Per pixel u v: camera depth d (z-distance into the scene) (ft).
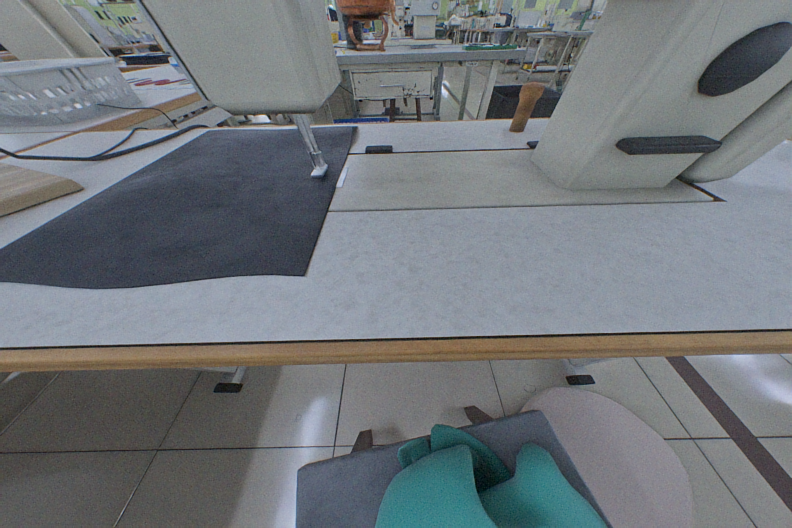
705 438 2.114
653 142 0.625
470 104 11.043
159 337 0.461
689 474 1.947
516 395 2.389
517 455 0.956
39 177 0.883
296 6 0.444
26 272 0.579
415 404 2.352
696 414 2.240
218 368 2.214
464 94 5.166
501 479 0.955
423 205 0.777
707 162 0.733
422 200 0.799
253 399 2.417
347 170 0.978
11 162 1.129
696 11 0.453
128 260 0.593
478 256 0.601
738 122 0.631
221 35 0.457
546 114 4.322
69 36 3.552
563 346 0.432
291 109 0.593
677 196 0.780
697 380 2.448
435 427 1.088
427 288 0.531
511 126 1.263
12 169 0.943
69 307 0.517
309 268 0.584
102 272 0.572
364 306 0.501
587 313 0.477
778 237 0.626
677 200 0.769
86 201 0.820
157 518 1.839
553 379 2.487
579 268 0.564
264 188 0.867
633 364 2.577
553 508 0.785
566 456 1.011
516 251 0.611
